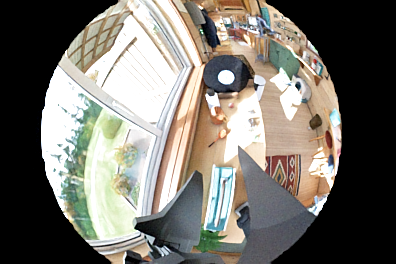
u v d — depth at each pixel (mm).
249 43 2005
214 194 257
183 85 561
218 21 1502
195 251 375
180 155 378
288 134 825
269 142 953
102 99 157
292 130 799
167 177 359
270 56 1226
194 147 531
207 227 203
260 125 417
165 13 180
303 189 358
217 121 486
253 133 421
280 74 1167
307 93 507
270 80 1254
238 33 2356
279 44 551
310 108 577
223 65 379
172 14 197
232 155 428
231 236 224
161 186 351
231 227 257
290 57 504
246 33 1720
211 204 244
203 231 224
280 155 803
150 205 314
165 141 436
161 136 425
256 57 1518
